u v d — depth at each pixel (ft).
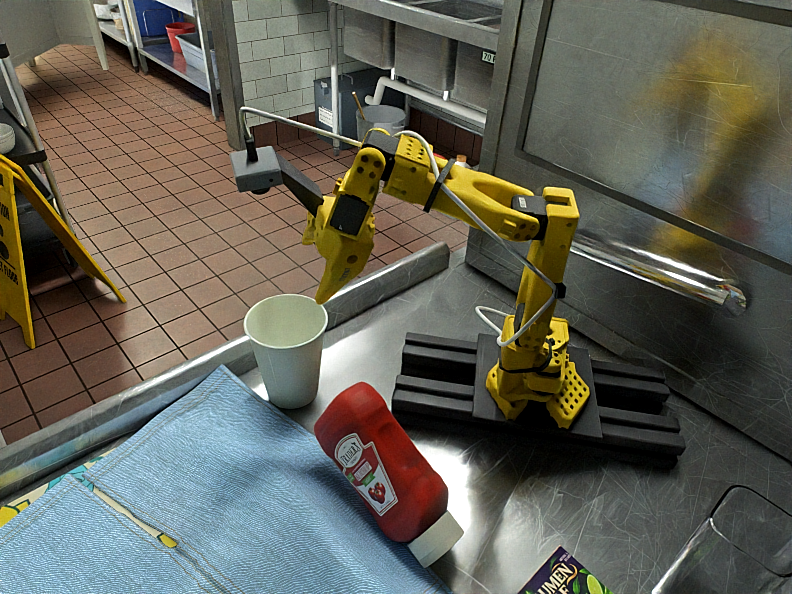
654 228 2.051
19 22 12.019
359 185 1.391
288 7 9.613
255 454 1.796
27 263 7.381
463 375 2.190
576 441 1.962
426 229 8.591
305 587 1.460
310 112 10.991
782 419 1.966
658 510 1.822
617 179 2.086
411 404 1.970
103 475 1.802
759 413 2.022
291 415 2.057
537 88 2.193
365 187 1.394
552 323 1.955
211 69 11.027
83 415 1.842
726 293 1.887
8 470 1.707
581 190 2.222
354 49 9.125
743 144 1.722
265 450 1.891
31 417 5.406
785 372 1.895
